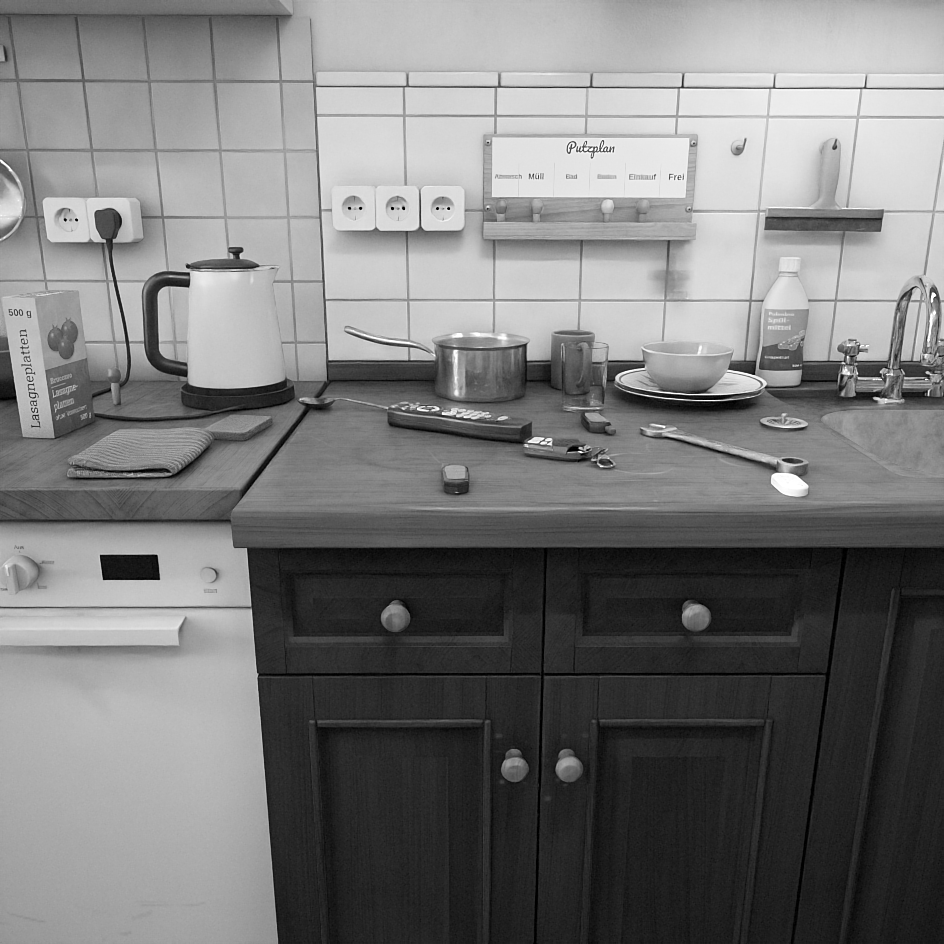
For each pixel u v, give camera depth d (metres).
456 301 1.561
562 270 1.547
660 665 1.046
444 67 1.458
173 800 1.175
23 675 1.118
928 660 1.048
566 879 1.135
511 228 1.484
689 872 1.135
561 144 1.477
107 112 1.466
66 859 1.201
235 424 1.234
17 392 1.190
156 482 1.018
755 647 1.040
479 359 1.403
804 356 1.595
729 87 1.462
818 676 1.052
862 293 1.563
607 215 1.488
